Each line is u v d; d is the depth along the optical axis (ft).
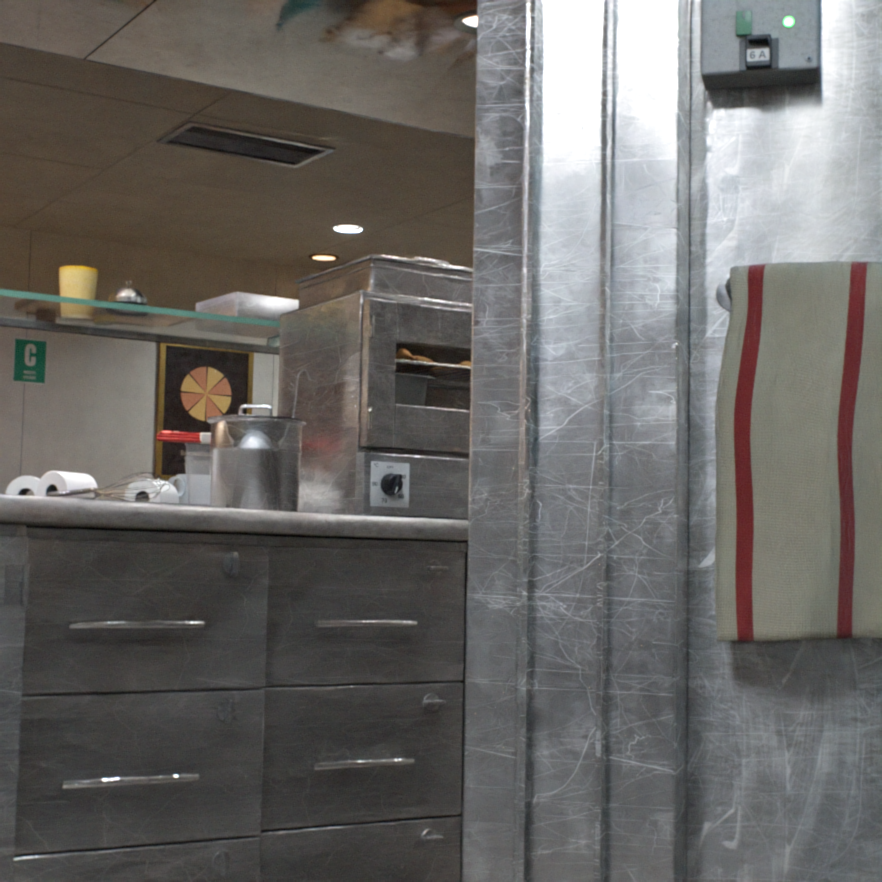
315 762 8.392
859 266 4.911
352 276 9.318
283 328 9.864
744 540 4.949
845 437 4.830
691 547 5.185
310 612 8.581
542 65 5.120
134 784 7.682
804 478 4.855
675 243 4.948
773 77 5.166
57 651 7.656
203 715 8.055
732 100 5.290
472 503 5.297
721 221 5.261
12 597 7.087
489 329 5.339
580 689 4.894
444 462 9.149
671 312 4.930
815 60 5.066
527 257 4.970
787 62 5.089
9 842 7.012
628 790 4.826
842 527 4.820
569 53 5.100
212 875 8.023
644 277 4.964
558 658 4.922
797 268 4.949
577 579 4.929
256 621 8.255
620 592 4.890
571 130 5.073
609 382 4.962
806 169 5.203
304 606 8.563
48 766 7.593
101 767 7.739
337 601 8.678
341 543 8.798
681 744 4.952
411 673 8.910
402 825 8.810
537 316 5.045
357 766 8.514
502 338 5.323
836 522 4.814
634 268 4.975
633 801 4.818
